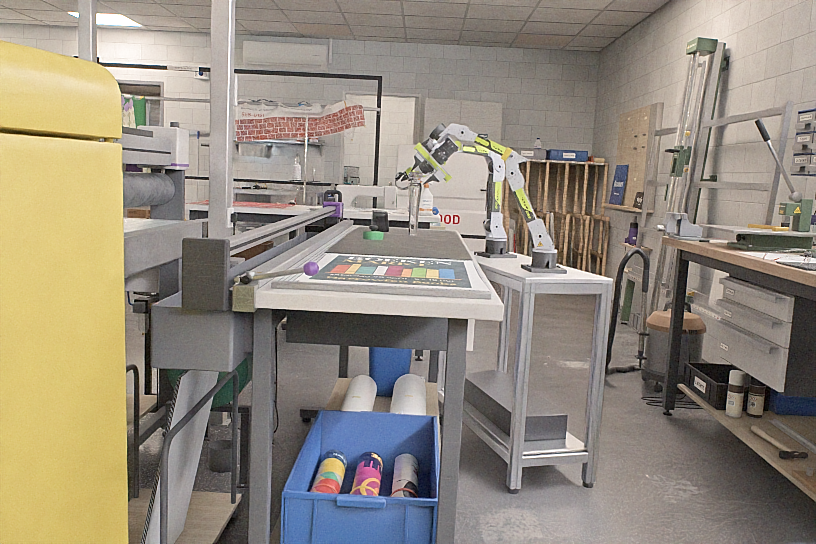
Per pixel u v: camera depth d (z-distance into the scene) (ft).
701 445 10.950
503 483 9.212
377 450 7.427
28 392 3.726
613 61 26.107
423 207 14.748
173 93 28.841
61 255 3.886
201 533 7.258
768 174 13.905
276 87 28.729
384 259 6.823
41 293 3.767
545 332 18.649
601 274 25.611
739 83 15.418
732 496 9.170
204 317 4.798
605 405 12.703
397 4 22.184
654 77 21.257
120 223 4.331
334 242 8.253
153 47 28.634
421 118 28.764
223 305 4.619
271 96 28.777
